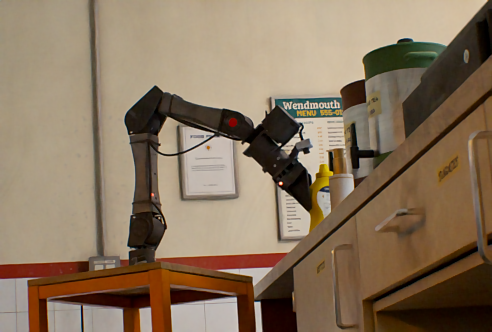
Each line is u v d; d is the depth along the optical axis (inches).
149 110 111.47
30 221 189.00
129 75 196.37
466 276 61.91
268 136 108.01
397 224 69.51
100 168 191.42
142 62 197.14
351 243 81.99
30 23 196.23
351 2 204.18
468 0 207.07
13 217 188.80
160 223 111.25
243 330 112.04
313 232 95.20
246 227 193.17
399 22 204.48
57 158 191.80
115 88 195.58
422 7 205.65
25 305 185.97
